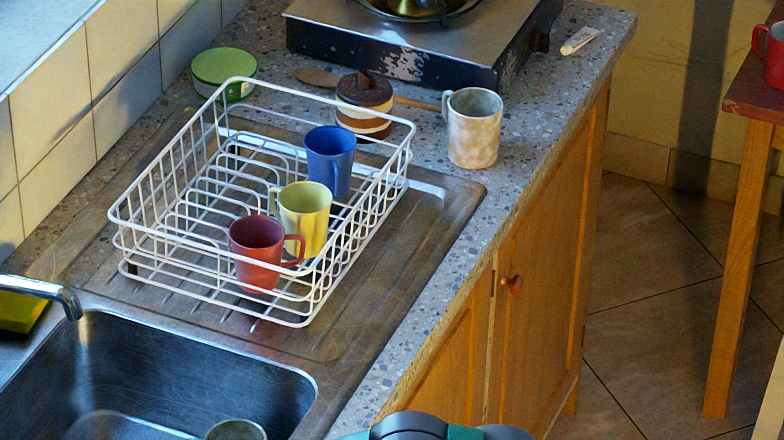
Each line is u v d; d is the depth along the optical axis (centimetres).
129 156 302.1
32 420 270.6
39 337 269.6
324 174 287.7
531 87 318.4
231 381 271.4
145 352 275.3
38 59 277.7
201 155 303.3
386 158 302.2
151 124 308.6
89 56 289.3
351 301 277.5
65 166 291.5
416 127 309.3
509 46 313.9
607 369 401.1
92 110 294.6
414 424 173.9
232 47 318.4
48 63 278.7
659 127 441.7
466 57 310.6
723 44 423.2
